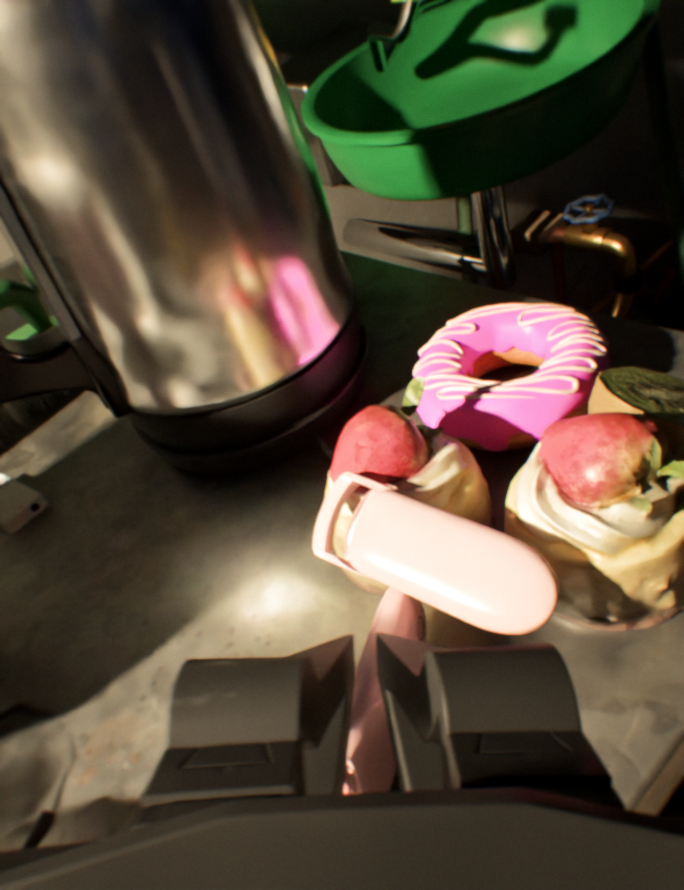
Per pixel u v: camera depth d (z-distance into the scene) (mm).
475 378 454
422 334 517
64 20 322
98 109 337
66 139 344
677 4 1283
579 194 1284
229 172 367
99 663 389
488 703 118
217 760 113
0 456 550
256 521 430
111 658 389
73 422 557
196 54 345
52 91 334
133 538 449
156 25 333
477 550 303
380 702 290
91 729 362
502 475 404
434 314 530
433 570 309
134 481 488
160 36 335
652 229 1460
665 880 78
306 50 867
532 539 321
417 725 141
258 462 458
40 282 399
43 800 343
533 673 121
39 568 453
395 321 537
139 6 328
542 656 123
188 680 122
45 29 323
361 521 331
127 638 395
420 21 827
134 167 350
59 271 391
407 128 824
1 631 424
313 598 379
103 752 351
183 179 358
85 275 384
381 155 659
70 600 427
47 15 321
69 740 361
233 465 458
